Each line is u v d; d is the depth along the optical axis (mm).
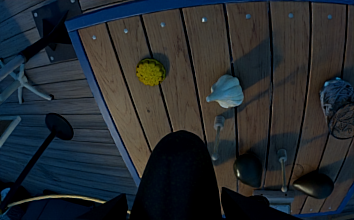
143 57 440
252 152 523
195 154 109
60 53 1392
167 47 416
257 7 330
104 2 1126
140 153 621
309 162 500
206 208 104
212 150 549
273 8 323
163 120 527
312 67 363
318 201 586
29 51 1033
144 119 540
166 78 458
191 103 480
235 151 534
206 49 400
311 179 492
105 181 2252
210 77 433
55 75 1534
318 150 471
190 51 430
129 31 412
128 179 2108
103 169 2115
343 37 309
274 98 424
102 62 469
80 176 2343
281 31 343
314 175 496
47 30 1222
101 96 527
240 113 465
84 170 2233
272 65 393
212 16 360
